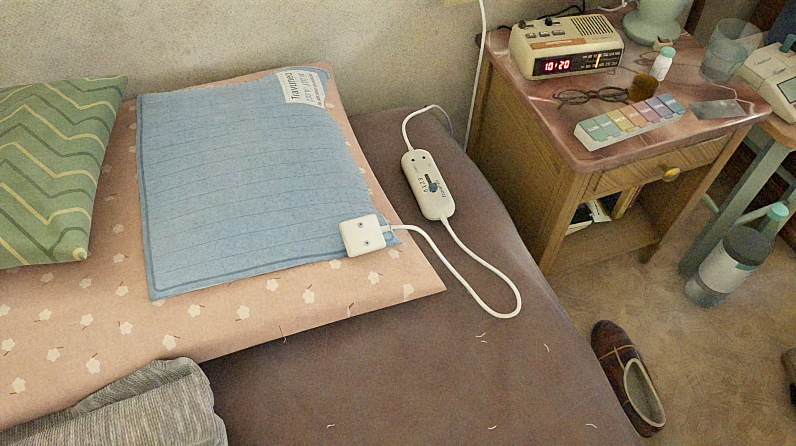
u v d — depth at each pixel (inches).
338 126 31.37
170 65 34.61
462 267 30.26
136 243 25.56
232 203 26.27
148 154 28.16
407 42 39.87
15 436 23.28
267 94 31.78
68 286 24.17
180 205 26.34
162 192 26.89
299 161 28.19
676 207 44.57
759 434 42.05
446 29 40.21
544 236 39.98
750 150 54.85
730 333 47.25
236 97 31.40
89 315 23.38
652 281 50.39
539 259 41.80
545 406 26.16
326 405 25.74
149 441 22.27
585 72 36.93
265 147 28.52
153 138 28.79
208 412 22.86
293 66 34.88
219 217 25.77
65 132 25.33
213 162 27.80
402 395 26.37
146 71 34.33
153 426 22.48
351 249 25.27
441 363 27.35
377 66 40.60
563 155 33.59
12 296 23.62
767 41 42.67
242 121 29.84
